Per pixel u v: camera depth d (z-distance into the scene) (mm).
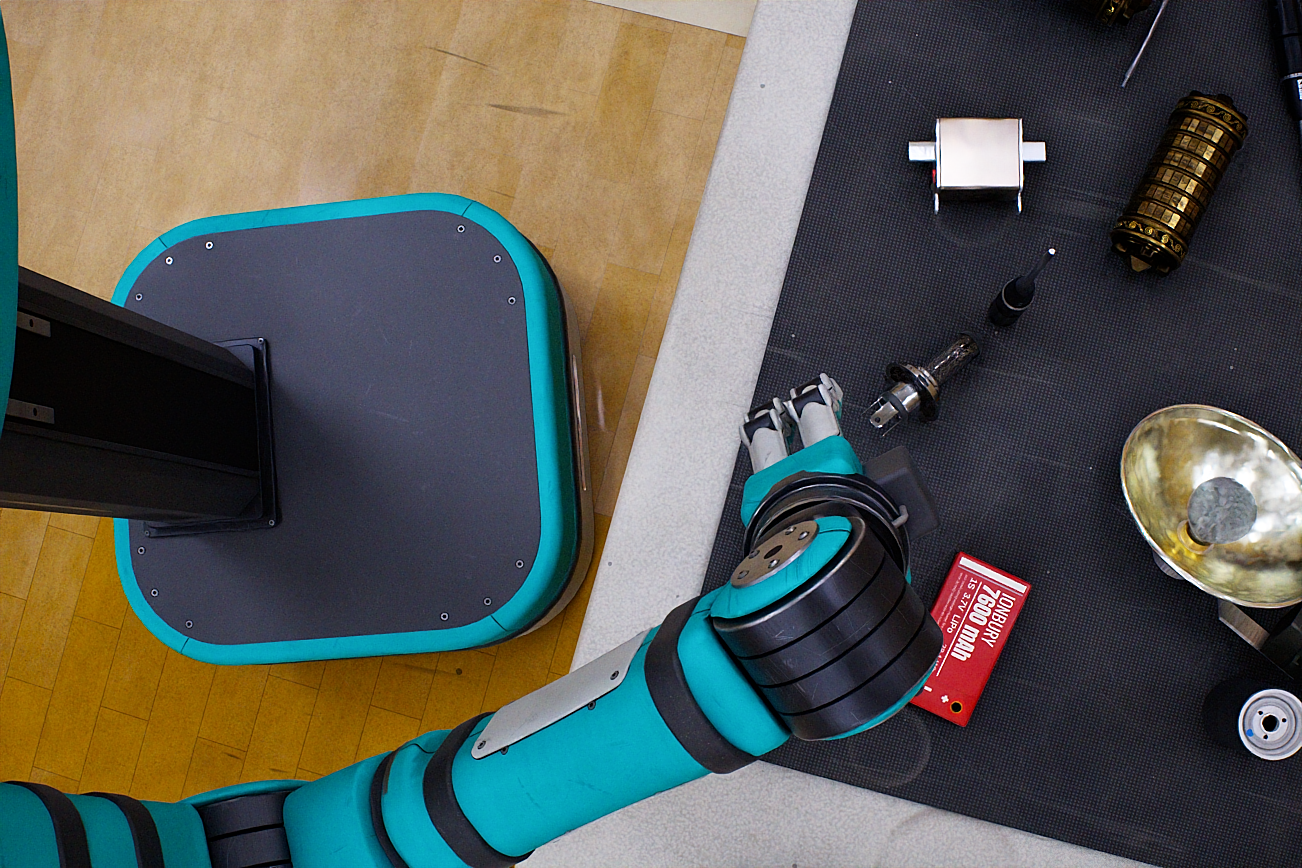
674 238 1710
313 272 1474
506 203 1730
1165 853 904
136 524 1474
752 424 739
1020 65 943
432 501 1449
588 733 595
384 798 648
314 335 1470
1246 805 902
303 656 1454
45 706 1741
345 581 1451
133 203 1770
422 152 1743
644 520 949
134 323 1197
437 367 1457
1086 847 909
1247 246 923
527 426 1445
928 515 656
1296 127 925
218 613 1461
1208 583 849
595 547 1696
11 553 1756
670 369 954
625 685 588
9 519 1759
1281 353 917
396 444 1455
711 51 1720
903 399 901
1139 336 925
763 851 930
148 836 608
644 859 936
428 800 633
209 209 1761
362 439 1459
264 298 1477
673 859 934
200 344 1358
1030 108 940
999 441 929
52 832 559
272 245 1479
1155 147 932
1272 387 916
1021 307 864
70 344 1072
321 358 1468
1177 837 904
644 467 951
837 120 950
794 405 733
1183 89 933
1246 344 919
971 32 947
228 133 1765
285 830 680
